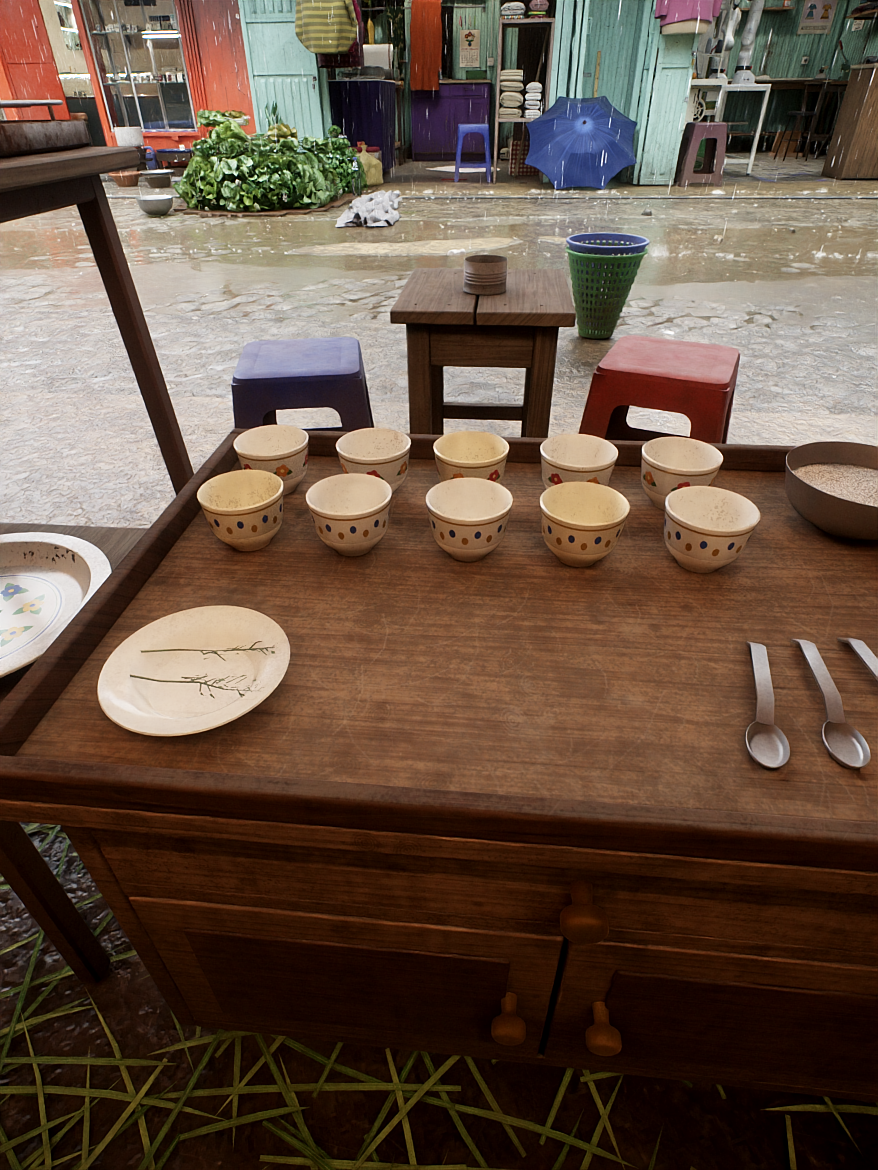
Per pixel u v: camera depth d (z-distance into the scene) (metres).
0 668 0.563
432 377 1.382
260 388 1.165
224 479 0.500
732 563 0.476
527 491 0.566
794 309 2.532
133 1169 0.497
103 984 0.602
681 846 0.288
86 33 6.509
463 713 0.363
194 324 2.408
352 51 5.414
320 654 0.403
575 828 0.287
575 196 5.327
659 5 5.003
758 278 2.974
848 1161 0.497
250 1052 0.558
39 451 1.523
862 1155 0.496
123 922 0.431
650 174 5.764
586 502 0.488
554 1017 0.451
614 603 0.440
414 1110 0.524
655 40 5.258
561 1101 0.528
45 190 0.515
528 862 0.307
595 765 0.334
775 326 2.334
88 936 0.581
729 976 0.392
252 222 4.505
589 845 0.294
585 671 0.389
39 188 0.508
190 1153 0.504
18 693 0.349
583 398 1.788
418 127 8.110
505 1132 0.513
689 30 4.996
